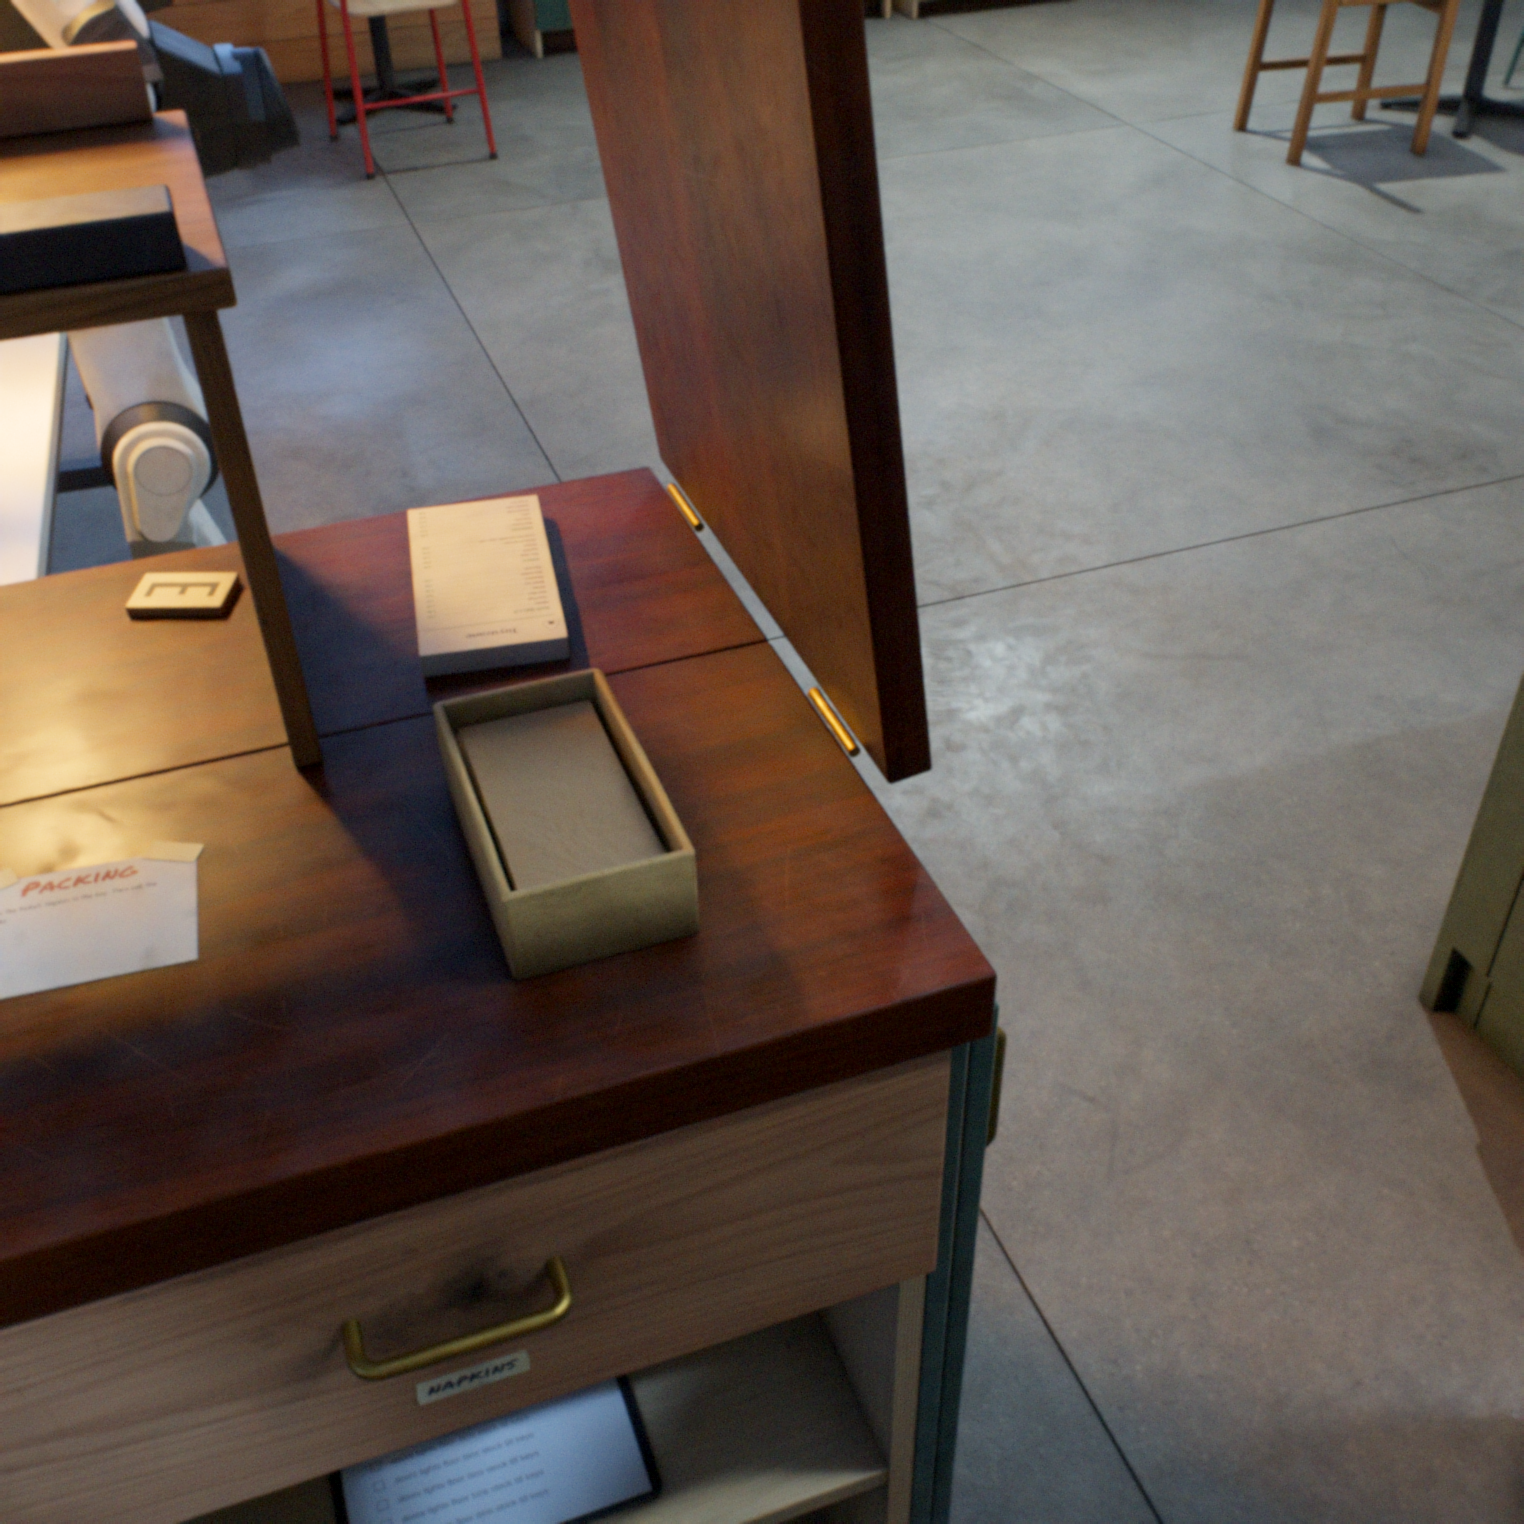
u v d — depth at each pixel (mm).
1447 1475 1578
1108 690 2653
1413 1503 1557
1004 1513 1559
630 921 864
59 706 1078
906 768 971
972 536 3069
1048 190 4654
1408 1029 2044
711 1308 949
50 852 957
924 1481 1209
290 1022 842
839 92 718
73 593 1195
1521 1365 1670
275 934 896
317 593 1186
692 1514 1158
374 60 5429
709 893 914
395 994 856
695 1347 967
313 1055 823
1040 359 3713
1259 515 3107
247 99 1823
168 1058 824
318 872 937
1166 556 2992
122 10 1522
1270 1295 1743
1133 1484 1579
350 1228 803
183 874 937
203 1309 799
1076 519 3112
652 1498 1165
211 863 945
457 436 3466
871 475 841
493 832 909
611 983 859
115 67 1013
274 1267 800
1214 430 3402
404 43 5836
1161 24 6158
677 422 1212
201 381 857
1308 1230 1808
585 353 3803
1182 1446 1609
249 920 905
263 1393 853
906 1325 1070
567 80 5725
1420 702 2606
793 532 992
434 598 1142
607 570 1203
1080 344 3775
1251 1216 1825
